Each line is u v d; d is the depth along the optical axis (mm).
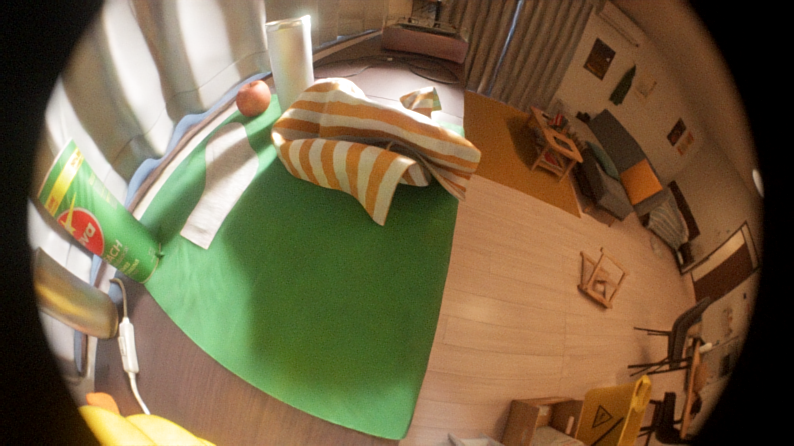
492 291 1089
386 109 149
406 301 163
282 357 128
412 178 177
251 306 144
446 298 1049
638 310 1032
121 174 130
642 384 356
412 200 221
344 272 173
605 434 319
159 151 179
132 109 100
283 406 107
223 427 79
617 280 1196
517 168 1685
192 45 150
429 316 157
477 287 1096
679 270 1387
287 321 144
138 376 62
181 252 153
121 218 85
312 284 164
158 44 101
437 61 516
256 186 210
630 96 1469
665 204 1400
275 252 173
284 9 295
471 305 1038
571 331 965
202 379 98
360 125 168
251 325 136
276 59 187
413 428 677
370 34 795
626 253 1382
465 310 1022
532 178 1672
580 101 2068
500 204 1445
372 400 120
